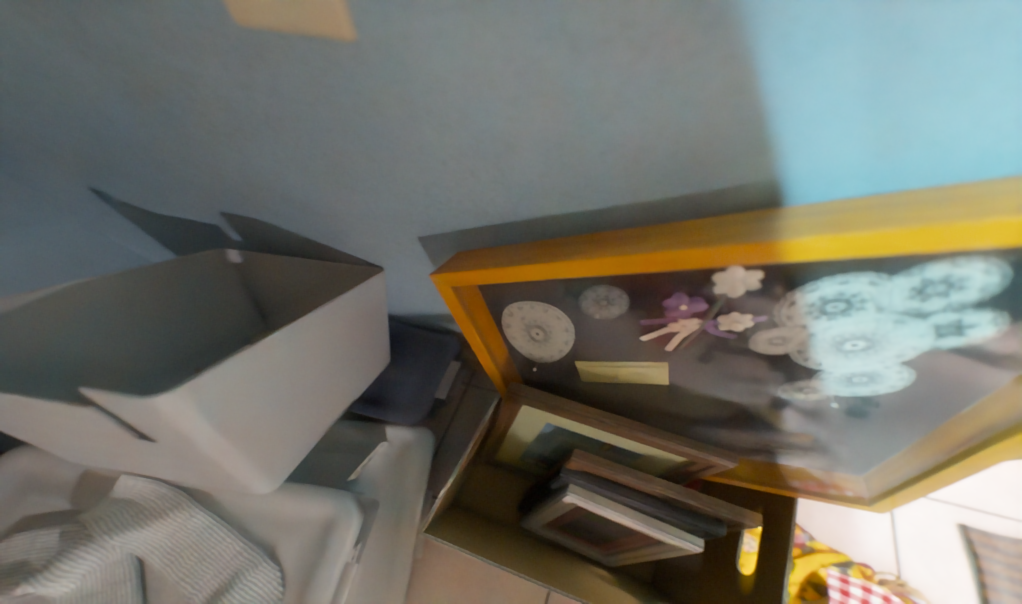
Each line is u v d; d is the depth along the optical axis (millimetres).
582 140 204
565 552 572
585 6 146
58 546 304
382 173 273
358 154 260
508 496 640
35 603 290
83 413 213
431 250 363
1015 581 584
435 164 250
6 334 273
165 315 388
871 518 632
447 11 161
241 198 362
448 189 271
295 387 303
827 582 570
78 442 266
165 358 396
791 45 141
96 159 363
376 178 280
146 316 369
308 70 206
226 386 226
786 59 146
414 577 585
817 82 151
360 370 431
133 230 529
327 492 328
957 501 647
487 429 554
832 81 149
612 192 233
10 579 286
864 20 130
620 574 557
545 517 529
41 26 225
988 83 137
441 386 514
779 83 154
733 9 136
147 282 364
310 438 355
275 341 261
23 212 487
